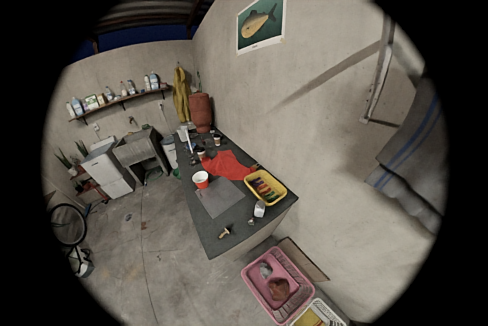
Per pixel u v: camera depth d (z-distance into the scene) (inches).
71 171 30.55
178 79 51.72
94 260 19.71
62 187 23.53
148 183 64.85
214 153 37.09
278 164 26.37
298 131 18.60
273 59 16.11
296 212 26.00
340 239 16.07
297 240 29.02
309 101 14.68
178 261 32.92
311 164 18.53
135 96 47.20
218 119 49.83
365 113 8.33
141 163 70.45
